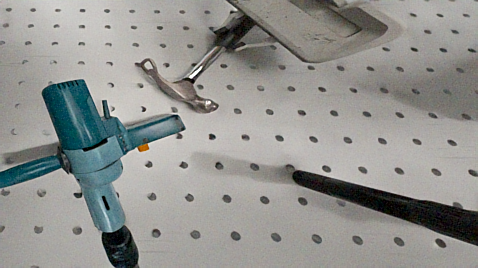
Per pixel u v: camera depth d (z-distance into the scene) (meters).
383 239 0.200
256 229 0.205
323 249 0.198
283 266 0.193
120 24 0.313
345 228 0.204
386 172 0.225
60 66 0.284
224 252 0.197
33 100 0.264
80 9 0.328
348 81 0.270
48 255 0.198
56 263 0.195
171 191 0.219
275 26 0.231
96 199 0.177
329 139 0.240
